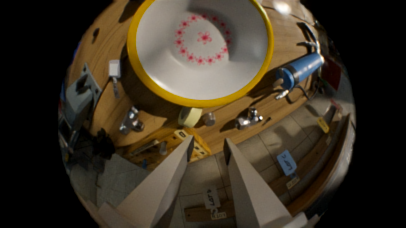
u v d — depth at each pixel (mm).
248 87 141
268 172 238
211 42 118
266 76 182
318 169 118
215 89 148
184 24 88
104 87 109
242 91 145
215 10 75
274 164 244
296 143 238
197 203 258
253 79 134
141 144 210
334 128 109
